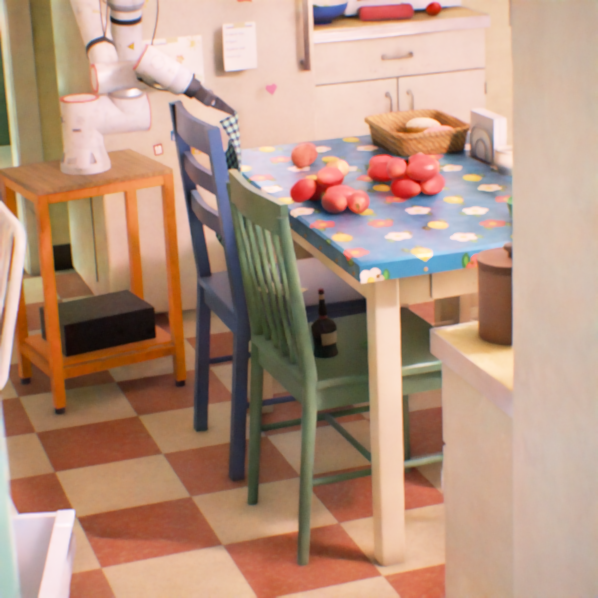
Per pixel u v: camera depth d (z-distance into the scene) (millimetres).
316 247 3924
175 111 4494
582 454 1943
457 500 2755
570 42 1836
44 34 6097
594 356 1881
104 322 5005
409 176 4185
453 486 2764
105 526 4205
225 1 5454
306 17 5496
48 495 4398
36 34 6088
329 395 3866
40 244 4791
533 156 1963
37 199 4743
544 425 2033
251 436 4240
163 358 5371
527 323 2041
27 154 6180
